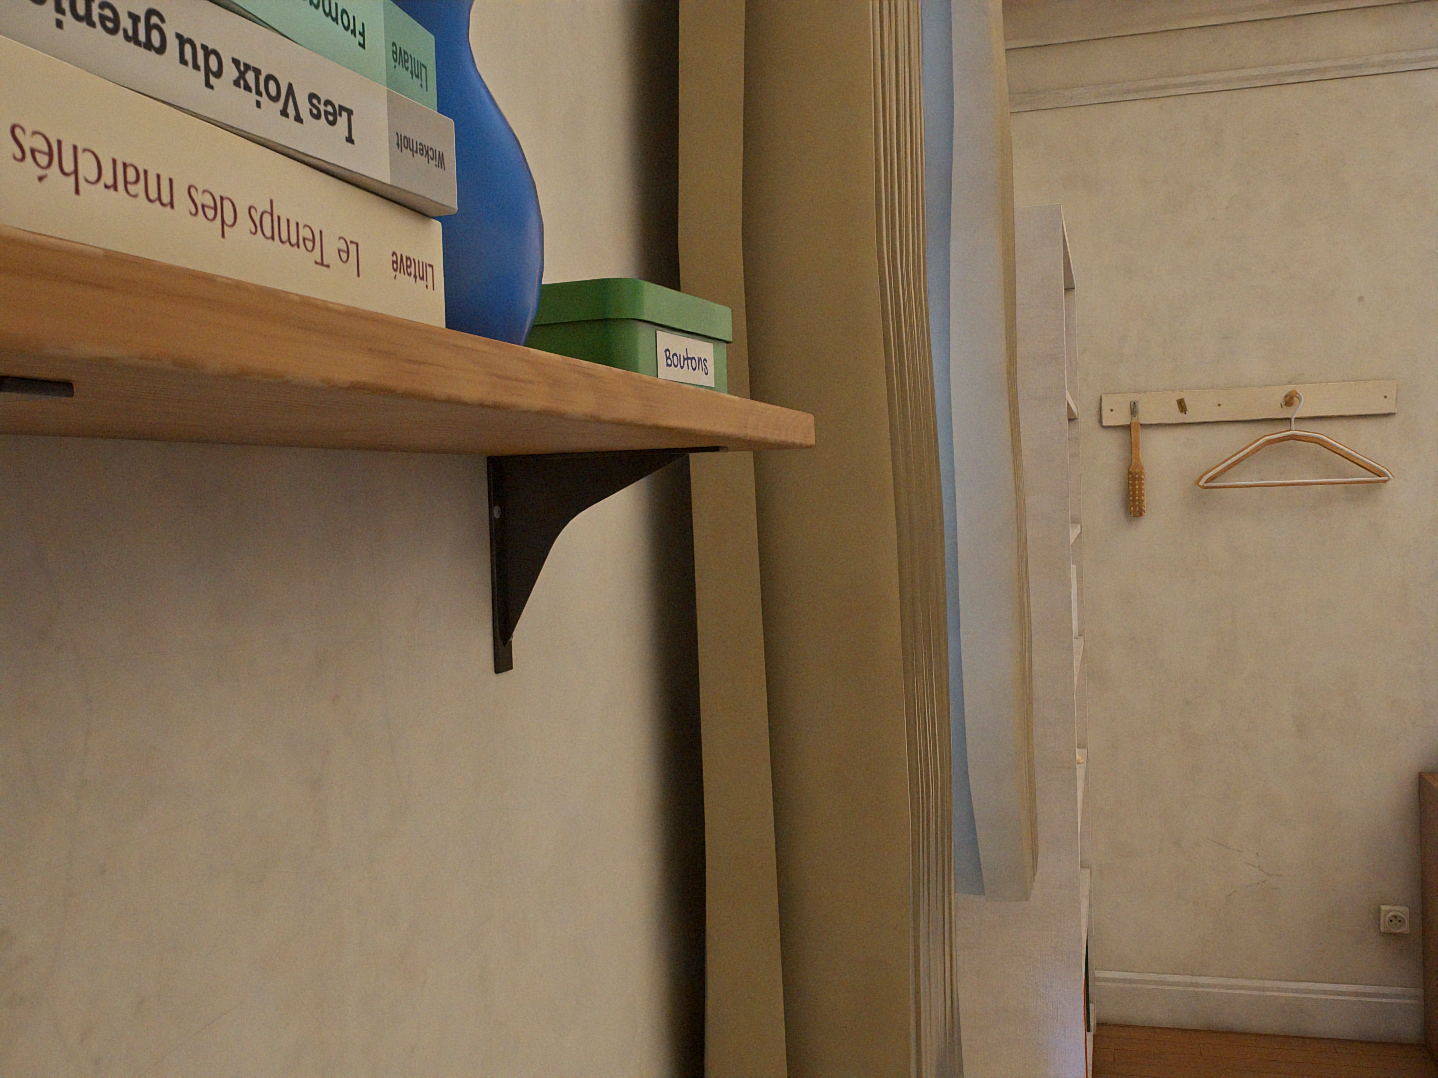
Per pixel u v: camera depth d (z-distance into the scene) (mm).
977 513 2164
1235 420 3443
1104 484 3546
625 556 961
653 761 1007
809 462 978
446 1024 691
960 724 2212
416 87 389
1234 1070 3265
